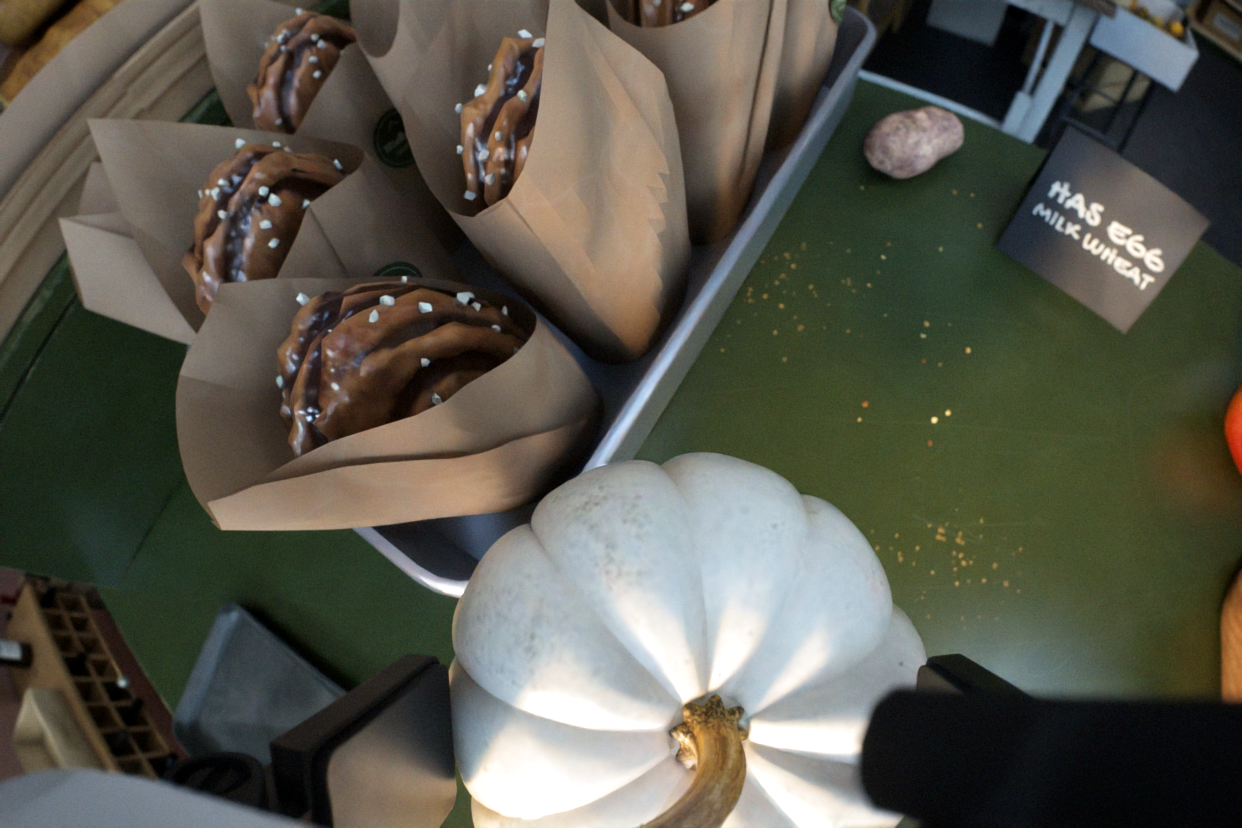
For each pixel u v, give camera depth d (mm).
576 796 73
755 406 256
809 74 259
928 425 237
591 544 84
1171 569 185
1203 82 1398
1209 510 188
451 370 152
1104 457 213
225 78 191
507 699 78
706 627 81
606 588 80
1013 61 1541
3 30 136
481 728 79
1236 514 182
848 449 241
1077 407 225
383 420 132
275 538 275
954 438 233
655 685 78
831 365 257
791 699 82
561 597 81
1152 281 207
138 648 264
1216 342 216
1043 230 240
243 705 238
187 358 118
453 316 152
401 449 124
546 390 179
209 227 136
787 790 74
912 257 272
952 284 262
